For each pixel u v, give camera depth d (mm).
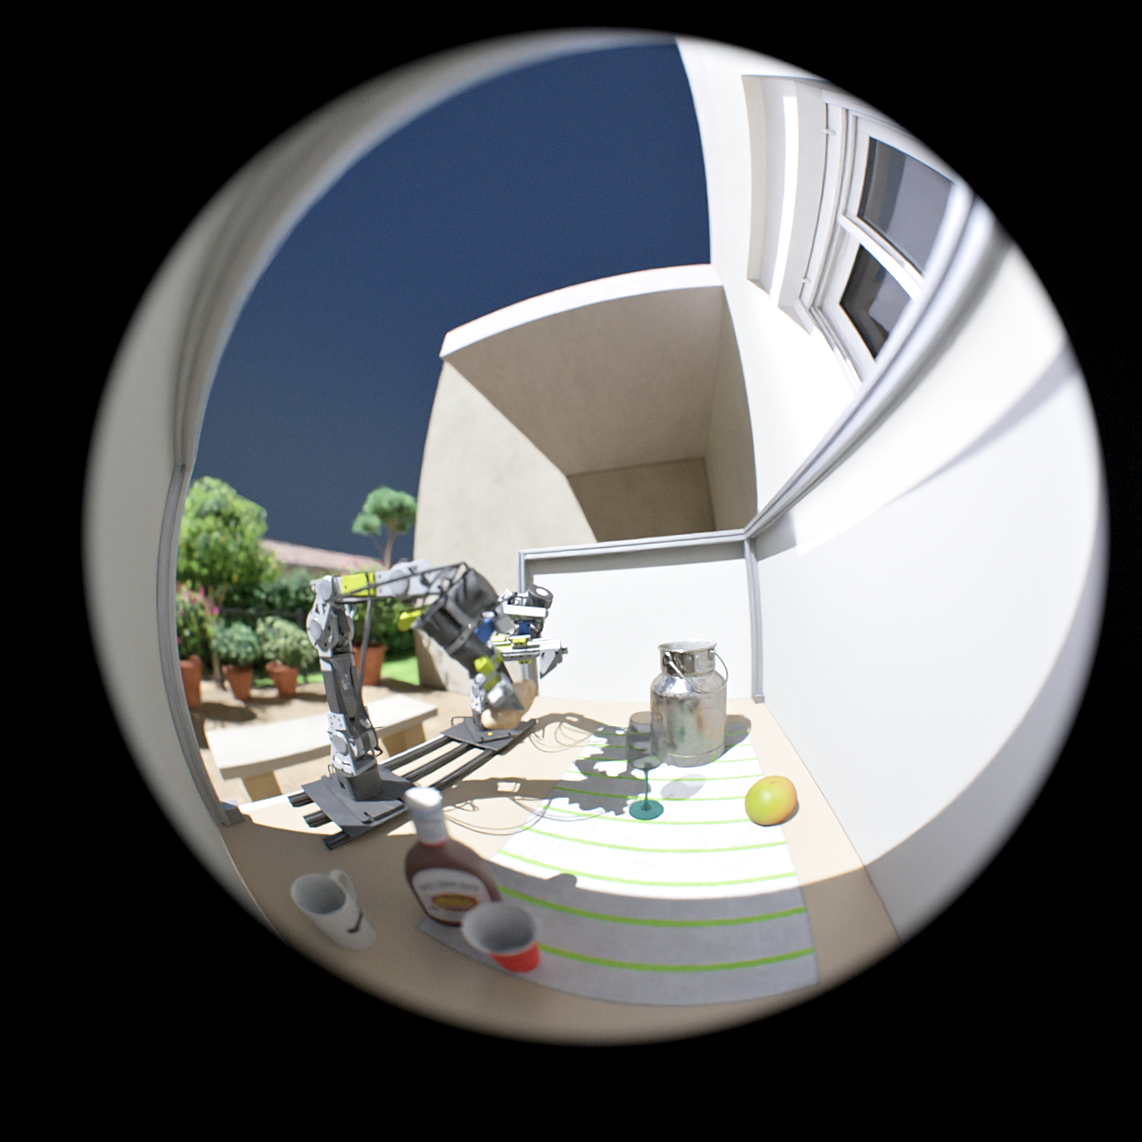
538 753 716
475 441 3745
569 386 1797
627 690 1146
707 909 169
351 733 355
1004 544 87
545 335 1347
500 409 1980
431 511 3744
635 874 268
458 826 365
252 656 1567
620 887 241
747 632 1053
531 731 868
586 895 226
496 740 734
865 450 308
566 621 1275
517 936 124
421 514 3792
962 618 138
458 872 172
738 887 196
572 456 2824
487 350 1401
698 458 2919
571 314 1219
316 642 393
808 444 691
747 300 814
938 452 165
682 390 1852
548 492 3297
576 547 1277
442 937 99
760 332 810
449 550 3539
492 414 3756
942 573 175
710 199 659
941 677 153
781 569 769
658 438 2527
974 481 120
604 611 1235
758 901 155
